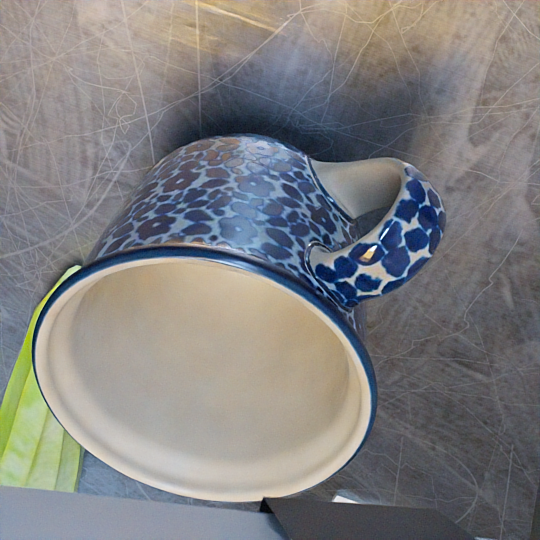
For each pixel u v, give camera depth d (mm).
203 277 355
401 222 261
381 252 261
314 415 309
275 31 313
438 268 356
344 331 263
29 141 351
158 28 318
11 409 401
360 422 282
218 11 311
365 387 273
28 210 369
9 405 402
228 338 347
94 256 281
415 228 263
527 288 356
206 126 336
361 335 283
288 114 329
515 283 355
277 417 320
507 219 340
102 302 315
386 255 262
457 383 387
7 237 378
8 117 346
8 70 335
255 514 75
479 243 348
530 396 385
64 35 324
